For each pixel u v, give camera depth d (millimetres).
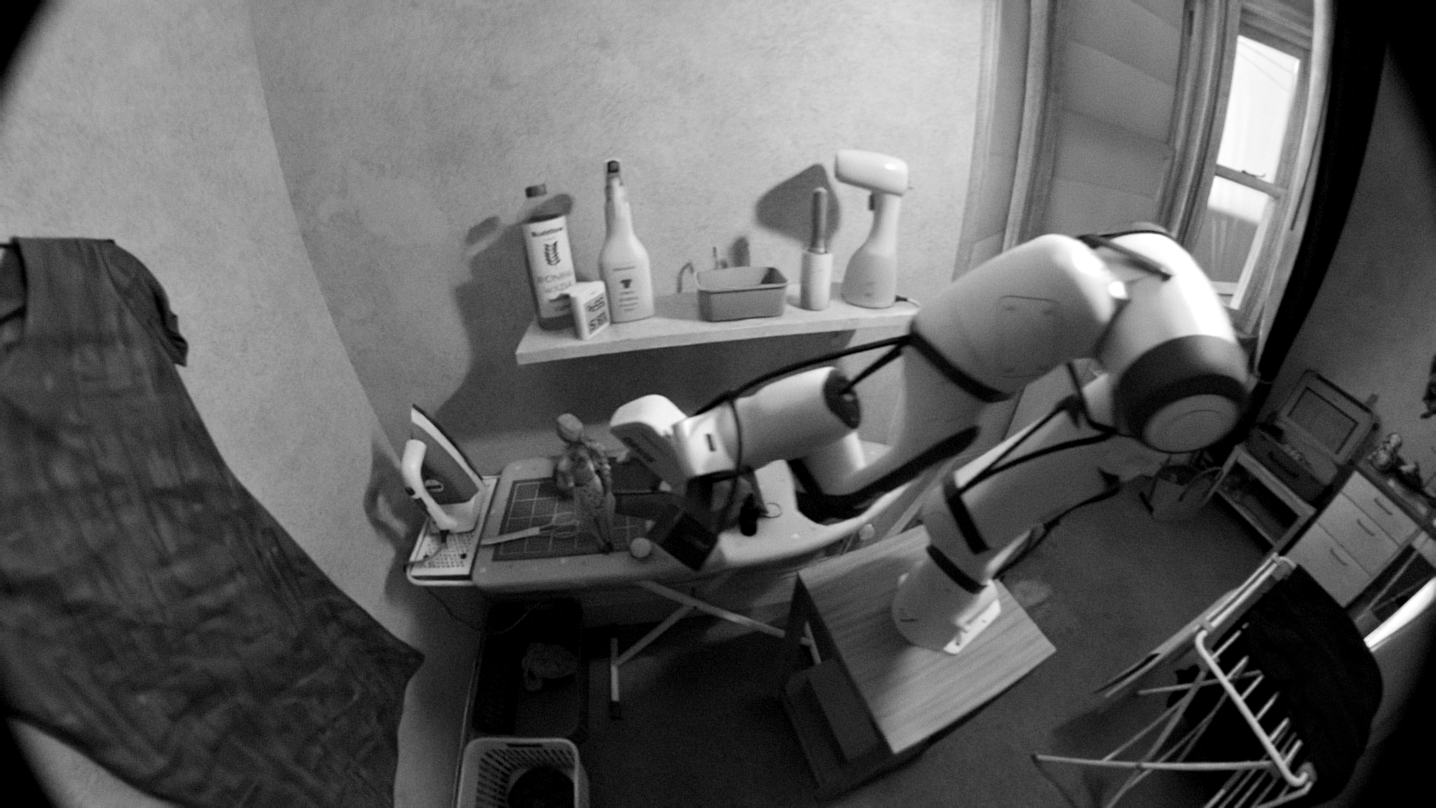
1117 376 241
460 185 658
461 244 716
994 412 1740
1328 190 620
